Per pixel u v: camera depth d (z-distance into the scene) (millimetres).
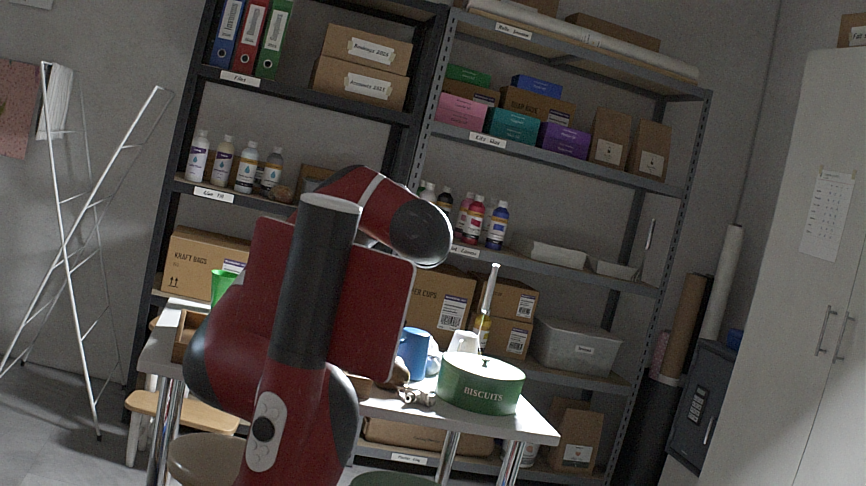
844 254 2391
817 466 2288
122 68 3229
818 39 3436
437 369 1995
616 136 3459
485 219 3433
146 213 3335
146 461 2719
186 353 1185
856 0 3179
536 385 3796
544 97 3425
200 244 3030
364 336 1039
